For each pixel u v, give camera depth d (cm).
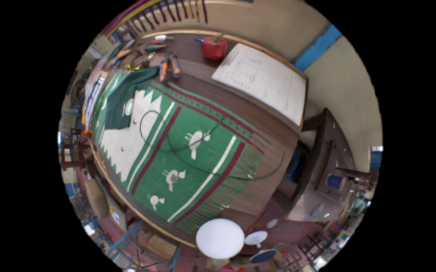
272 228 100.5
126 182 23.3
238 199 24.5
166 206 24.3
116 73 26.0
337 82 16.5
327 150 31.0
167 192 24.5
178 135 25.1
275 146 25.0
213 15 19.1
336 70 12.5
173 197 24.4
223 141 25.0
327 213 29.2
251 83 24.9
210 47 19.7
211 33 25.9
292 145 25.1
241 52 25.3
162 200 24.4
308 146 92.6
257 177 24.8
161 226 24.0
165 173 24.7
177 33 26.8
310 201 30.1
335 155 28.3
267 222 101.2
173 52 26.3
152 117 25.3
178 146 25.0
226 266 87.0
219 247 12.8
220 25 25.0
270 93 24.8
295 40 16.7
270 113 25.5
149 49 24.6
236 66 25.1
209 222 19.7
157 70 25.5
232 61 25.2
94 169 76.8
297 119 24.5
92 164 77.8
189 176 24.7
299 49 19.4
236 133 25.1
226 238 14.5
